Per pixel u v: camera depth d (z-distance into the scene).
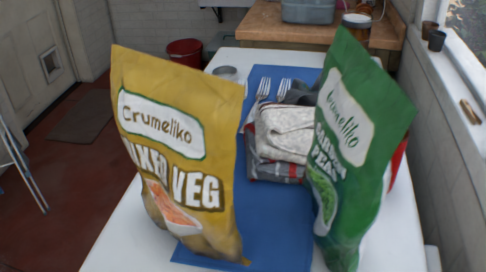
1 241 1.452
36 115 2.310
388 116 0.282
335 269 0.422
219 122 0.296
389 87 0.296
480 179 0.456
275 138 0.579
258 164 0.558
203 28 2.766
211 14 2.679
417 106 0.817
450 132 0.591
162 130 0.352
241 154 0.632
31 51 2.173
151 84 0.338
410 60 0.904
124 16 2.813
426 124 0.737
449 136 0.594
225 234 0.382
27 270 1.335
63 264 1.375
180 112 0.326
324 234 0.410
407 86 0.924
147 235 0.492
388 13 1.157
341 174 0.366
